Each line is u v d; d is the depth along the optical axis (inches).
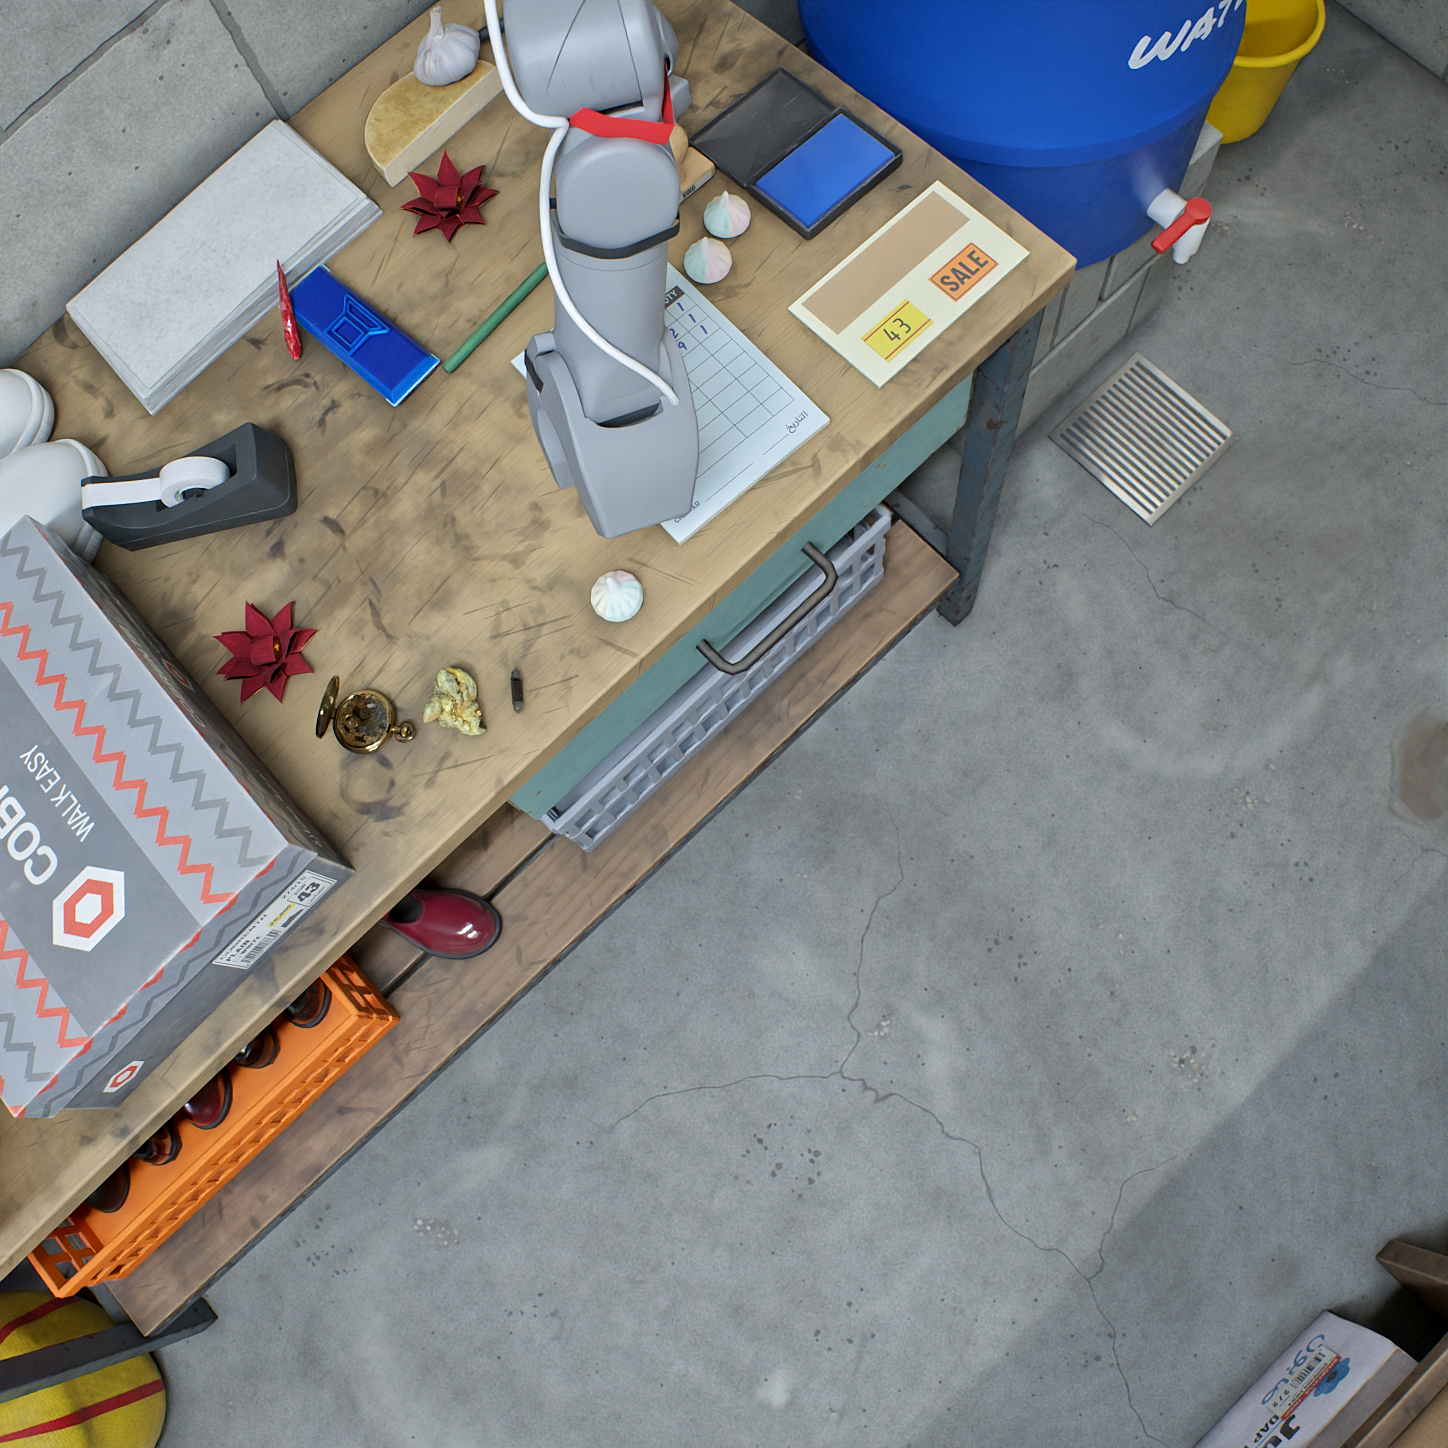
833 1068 66.99
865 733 71.22
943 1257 64.03
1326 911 66.24
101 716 33.45
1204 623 70.78
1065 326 65.46
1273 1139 63.68
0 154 36.79
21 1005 31.70
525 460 39.78
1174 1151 64.11
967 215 40.29
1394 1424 45.10
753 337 40.05
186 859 32.22
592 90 24.37
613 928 69.97
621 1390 63.89
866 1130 66.03
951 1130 65.59
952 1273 63.78
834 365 39.53
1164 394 74.25
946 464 74.63
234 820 32.35
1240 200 77.17
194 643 39.45
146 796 32.75
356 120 43.95
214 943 32.87
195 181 43.66
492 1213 66.82
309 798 37.80
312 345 41.69
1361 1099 63.64
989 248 39.91
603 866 62.65
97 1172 35.75
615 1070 68.08
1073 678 70.79
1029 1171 64.66
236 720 38.65
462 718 37.13
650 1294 65.01
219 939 32.93
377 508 39.91
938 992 67.40
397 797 37.53
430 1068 61.06
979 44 44.76
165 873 32.18
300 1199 60.70
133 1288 59.67
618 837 62.93
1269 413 73.45
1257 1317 61.50
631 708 40.75
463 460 40.01
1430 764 67.48
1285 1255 62.13
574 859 62.88
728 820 70.80
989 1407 61.86
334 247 42.36
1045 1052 66.07
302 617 39.26
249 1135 57.57
